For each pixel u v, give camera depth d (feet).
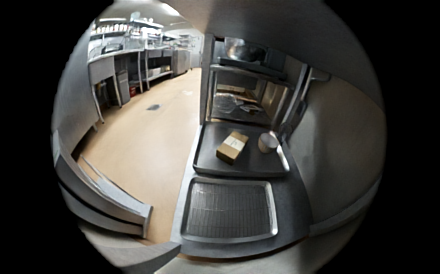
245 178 1.398
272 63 1.999
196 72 12.430
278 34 0.617
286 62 2.244
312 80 1.349
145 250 0.198
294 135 2.066
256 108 3.219
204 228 0.789
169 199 1.511
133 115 3.337
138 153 2.114
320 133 1.283
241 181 1.222
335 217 0.357
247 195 1.144
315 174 1.241
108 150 1.876
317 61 0.759
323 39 0.238
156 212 1.254
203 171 1.301
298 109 1.857
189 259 0.597
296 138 1.982
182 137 2.789
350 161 0.558
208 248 0.634
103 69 1.756
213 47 2.836
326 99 1.105
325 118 1.166
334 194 0.679
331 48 0.256
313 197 1.100
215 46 2.877
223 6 0.335
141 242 0.587
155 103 4.250
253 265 0.437
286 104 2.453
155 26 4.330
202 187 1.175
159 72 6.643
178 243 0.615
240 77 3.603
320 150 1.240
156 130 2.858
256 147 1.758
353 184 0.381
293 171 1.527
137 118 3.212
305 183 1.427
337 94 0.828
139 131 2.708
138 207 1.130
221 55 3.098
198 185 1.188
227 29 0.870
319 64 0.814
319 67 0.941
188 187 1.076
